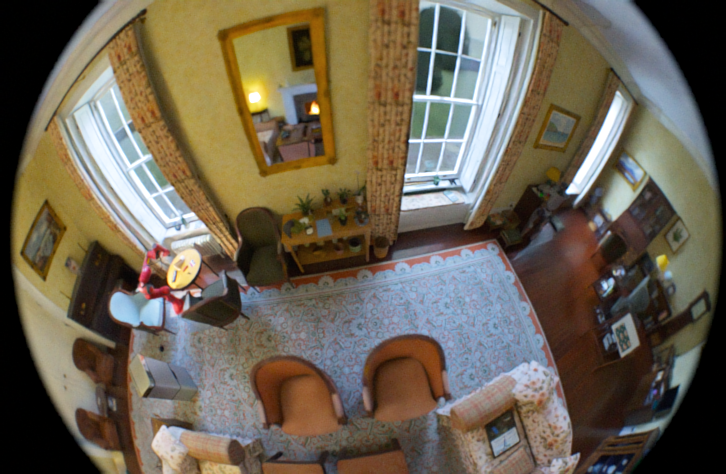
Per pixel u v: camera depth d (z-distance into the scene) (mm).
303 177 2055
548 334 2036
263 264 2312
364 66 1307
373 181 2092
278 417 1331
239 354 2007
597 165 2697
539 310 2275
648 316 1447
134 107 763
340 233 2208
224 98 1211
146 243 2052
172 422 1069
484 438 1122
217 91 1142
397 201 2337
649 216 1606
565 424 747
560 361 1756
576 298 2291
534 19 818
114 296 1368
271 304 2444
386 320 2348
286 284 2626
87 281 1198
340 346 2156
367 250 2624
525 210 2984
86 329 1005
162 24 453
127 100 674
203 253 2683
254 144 1597
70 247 982
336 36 1071
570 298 2310
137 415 993
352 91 1465
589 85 1295
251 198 2091
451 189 3112
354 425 1601
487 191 2546
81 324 840
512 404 1186
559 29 731
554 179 2461
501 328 2190
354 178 2210
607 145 2228
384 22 926
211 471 747
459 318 2323
